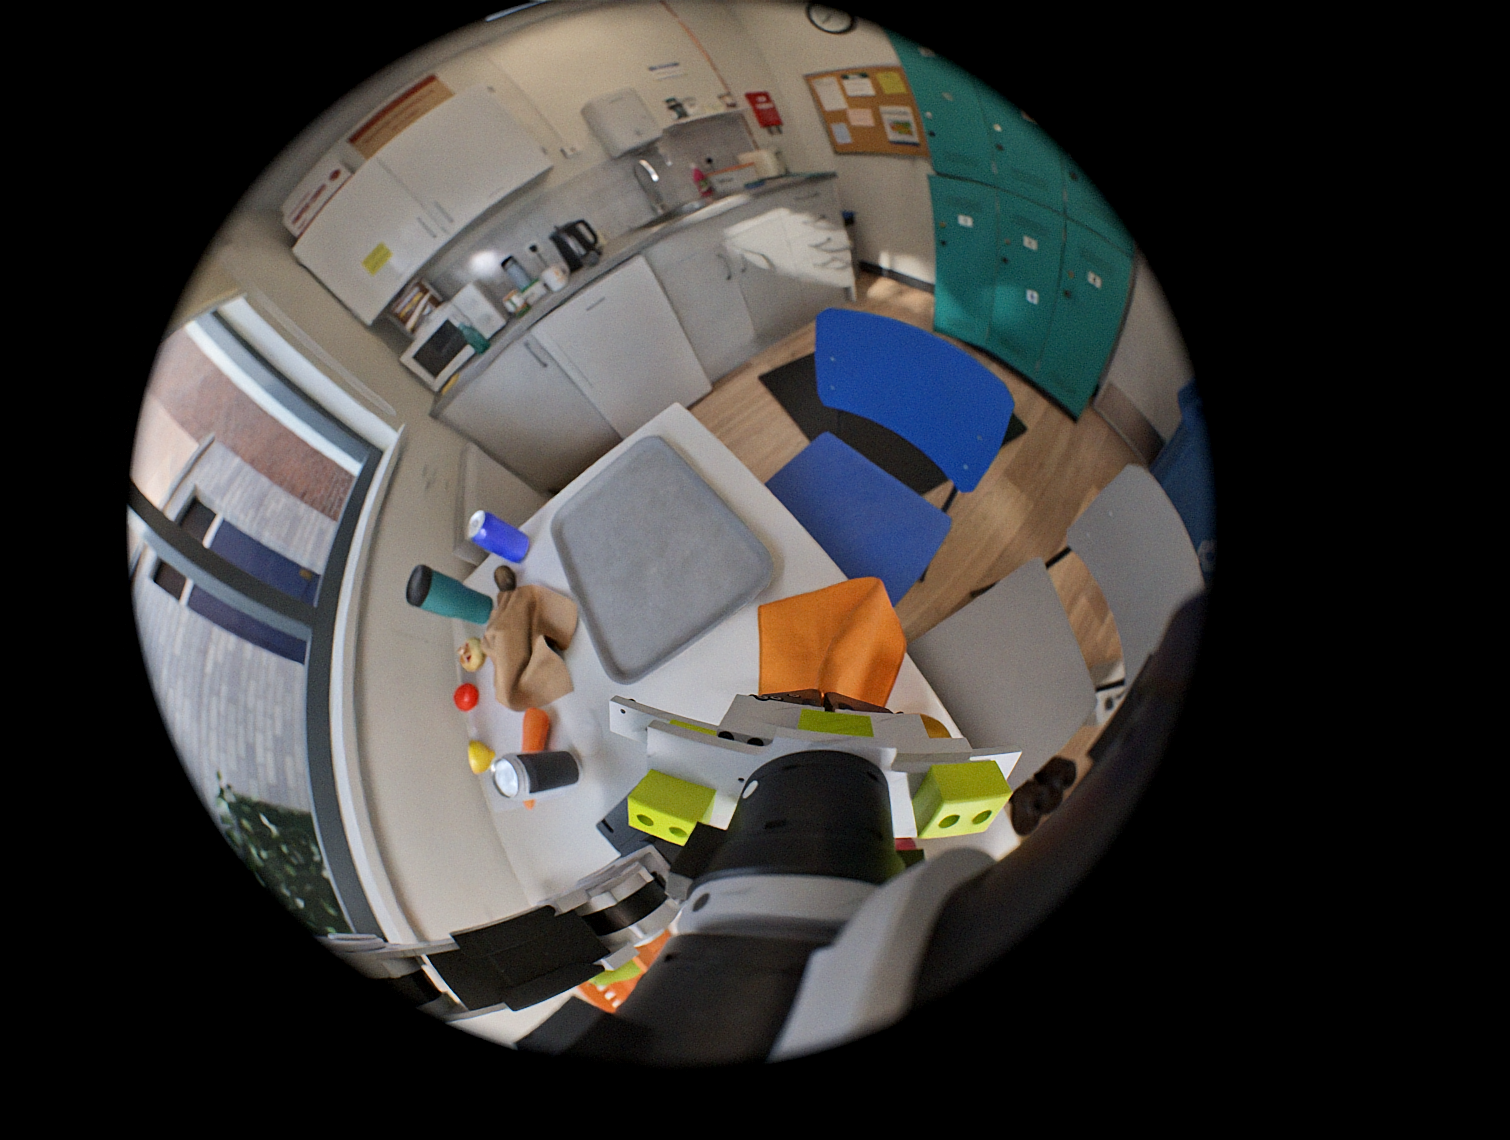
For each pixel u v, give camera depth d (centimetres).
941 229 64.0
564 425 146.1
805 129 86.4
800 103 65.7
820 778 7.1
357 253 54.8
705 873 5.0
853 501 65.8
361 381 71.0
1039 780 32.3
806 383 141.6
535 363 118.3
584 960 7.4
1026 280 48.6
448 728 46.5
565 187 96.9
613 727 14.4
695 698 36.2
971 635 41.8
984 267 63.4
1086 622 45.0
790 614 35.1
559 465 160.6
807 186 91.4
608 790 34.2
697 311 131.3
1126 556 14.8
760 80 54.6
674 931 19.6
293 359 41.9
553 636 49.2
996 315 76.8
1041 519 68.7
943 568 84.8
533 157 63.6
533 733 38.8
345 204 33.3
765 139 96.2
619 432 158.9
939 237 68.1
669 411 61.6
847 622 24.6
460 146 44.2
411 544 67.5
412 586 47.6
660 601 43.9
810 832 5.2
